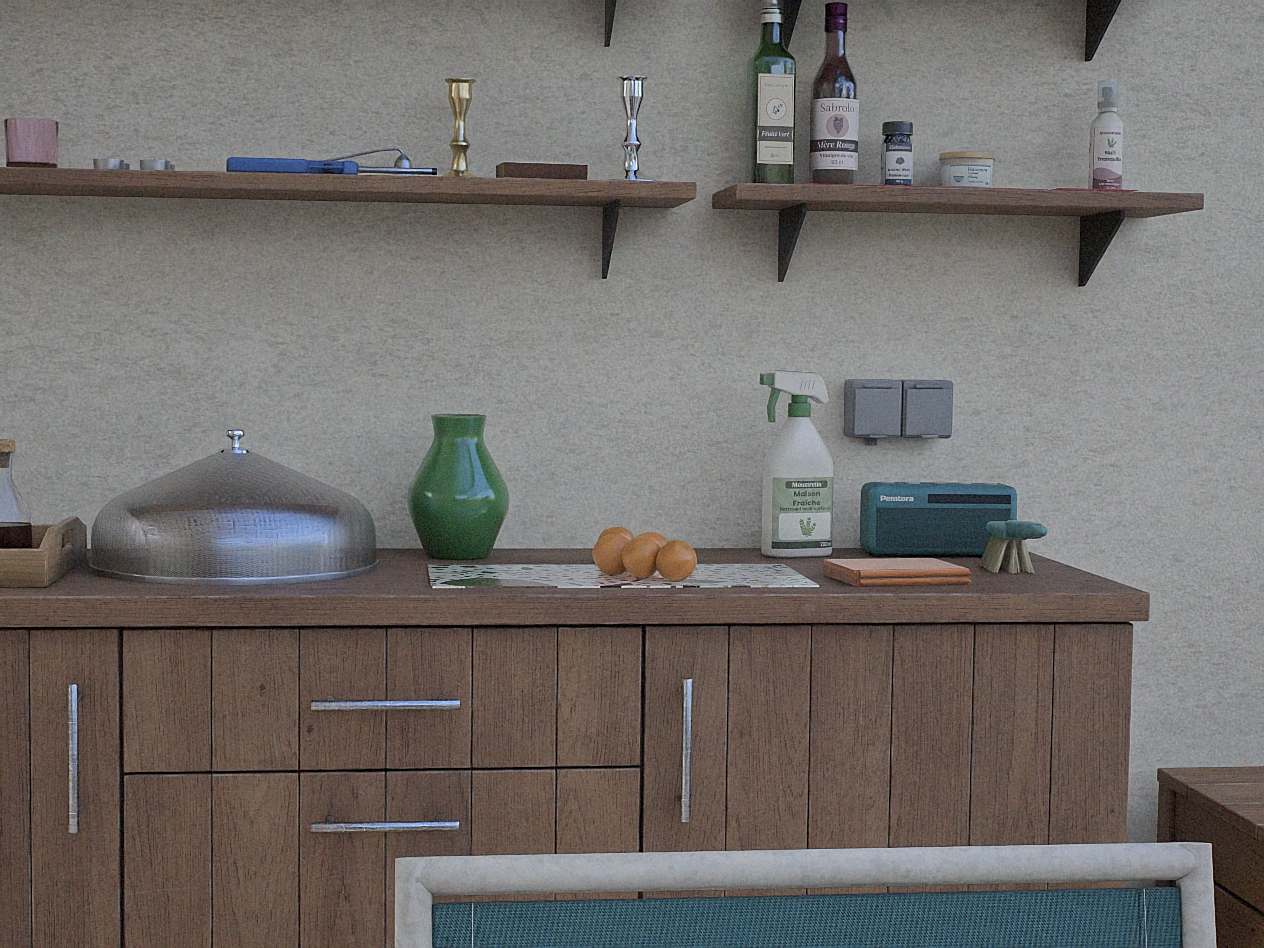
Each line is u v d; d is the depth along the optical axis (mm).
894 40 2802
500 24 2734
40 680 2250
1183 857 1178
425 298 2750
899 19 2800
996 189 2632
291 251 2723
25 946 2270
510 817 2326
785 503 2692
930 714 2378
